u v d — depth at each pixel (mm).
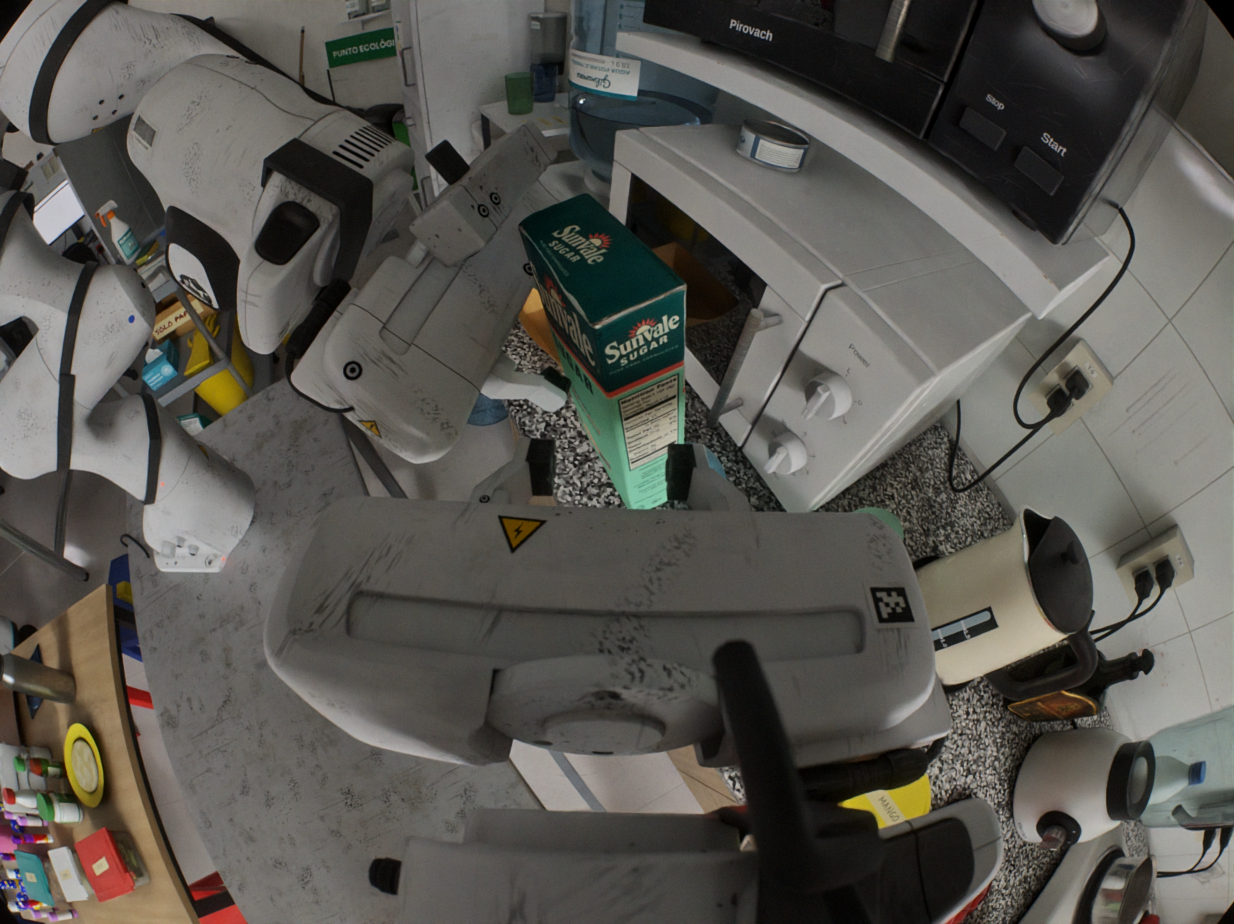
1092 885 190
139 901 212
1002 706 414
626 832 63
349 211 150
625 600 117
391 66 1715
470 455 1554
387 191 174
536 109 872
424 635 107
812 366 386
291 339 160
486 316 212
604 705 94
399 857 336
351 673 85
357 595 114
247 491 505
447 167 149
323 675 84
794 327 384
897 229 414
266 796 337
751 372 469
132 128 92
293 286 156
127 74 87
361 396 167
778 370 430
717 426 584
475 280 213
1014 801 333
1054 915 192
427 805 373
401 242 2156
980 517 554
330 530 127
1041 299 176
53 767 246
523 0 906
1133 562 336
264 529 500
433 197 1451
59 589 989
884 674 98
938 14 133
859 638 110
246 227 153
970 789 362
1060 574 271
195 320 902
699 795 871
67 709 347
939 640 379
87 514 1200
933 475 581
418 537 129
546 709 97
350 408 176
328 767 374
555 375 243
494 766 406
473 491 156
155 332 1033
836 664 102
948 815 58
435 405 186
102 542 1162
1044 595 266
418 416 179
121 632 682
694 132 480
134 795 330
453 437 190
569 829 63
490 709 99
